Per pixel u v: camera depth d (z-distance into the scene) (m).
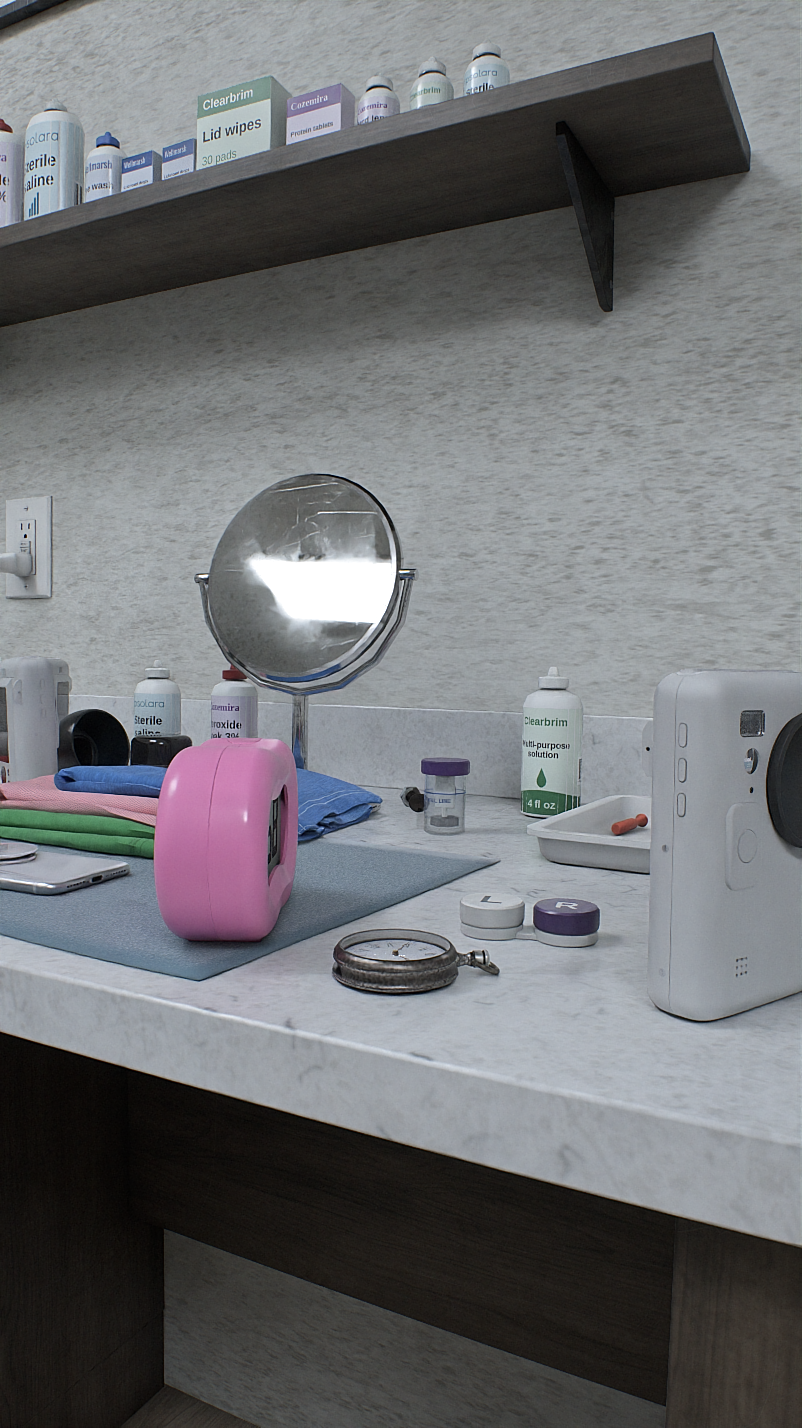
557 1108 0.285
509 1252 0.884
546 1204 0.865
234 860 0.382
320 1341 1.062
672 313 0.843
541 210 0.887
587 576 0.889
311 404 1.018
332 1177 0.971
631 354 0.861
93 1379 1.060
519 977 0.387
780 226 0.799
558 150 0.780
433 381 0.952
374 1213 0.949
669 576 0.854
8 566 1.179
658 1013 0.348
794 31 0.786
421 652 0.970
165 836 0.383
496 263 0.916
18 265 1.026
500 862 0.614
